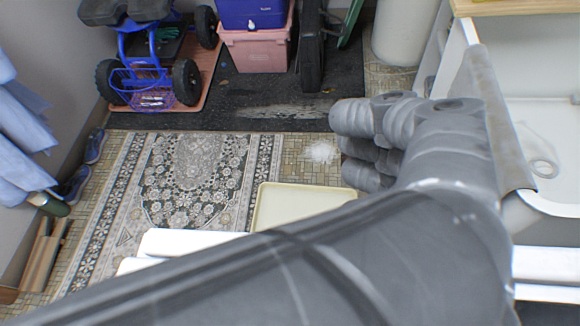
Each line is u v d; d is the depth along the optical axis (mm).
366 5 1922
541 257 283
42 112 1387
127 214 1435
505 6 618
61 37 1473
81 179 1523
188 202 1438
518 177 438
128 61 1587
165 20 1869
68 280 1292
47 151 1243
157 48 1720
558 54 787
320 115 1633
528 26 735
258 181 1459
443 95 785
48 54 1408
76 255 1349
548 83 861
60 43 1468
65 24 1493
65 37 1495
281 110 1676
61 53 1476
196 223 1379
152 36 1530
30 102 1234
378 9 1650
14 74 1041
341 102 78
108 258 1332
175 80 1551
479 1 630
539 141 834
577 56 786
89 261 1331
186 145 1612
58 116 1470
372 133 73
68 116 1526
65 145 1514
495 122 494
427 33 1586
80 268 1317
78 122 1589
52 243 1343
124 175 1549
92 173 1582
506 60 814
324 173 1455
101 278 1289
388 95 70
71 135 1548
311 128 1592
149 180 1522
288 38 1614
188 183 1492
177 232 341
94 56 1683
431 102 58
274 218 1349
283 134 1588
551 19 716
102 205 1468
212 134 1632
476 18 731
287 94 1737
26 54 1306
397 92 70
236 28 1566
